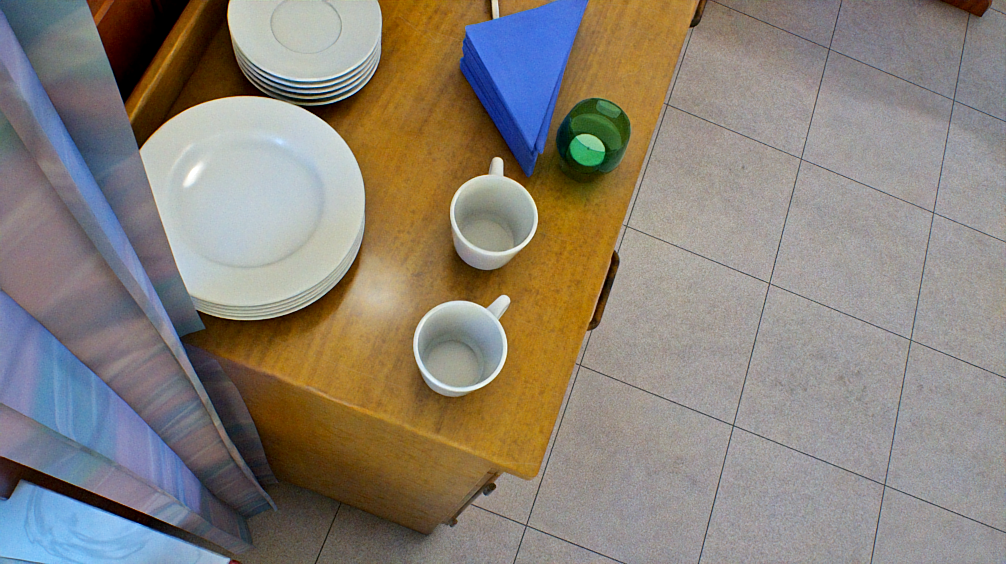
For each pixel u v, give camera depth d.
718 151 1.965
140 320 0.587
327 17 0.845
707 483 1.699
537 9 0.882
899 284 1.928
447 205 0.852
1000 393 1.879
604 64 0.940
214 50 0.865
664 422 1.726
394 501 1.316
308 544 1.536
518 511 1.618
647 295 1.813
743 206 1.927
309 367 0.775
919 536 1.737
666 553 1.639
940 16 2.220
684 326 1.804
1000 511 1.785
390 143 0.864
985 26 2.235
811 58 2.101
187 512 0.930
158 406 0.746
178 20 0.808
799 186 1.970
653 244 1.856
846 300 1.891
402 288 0.815
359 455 1.055
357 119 0.866
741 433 1.746
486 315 0.748
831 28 2.144
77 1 0.379
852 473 1.758
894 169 2.032
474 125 0.887
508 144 0.884
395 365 0.789
